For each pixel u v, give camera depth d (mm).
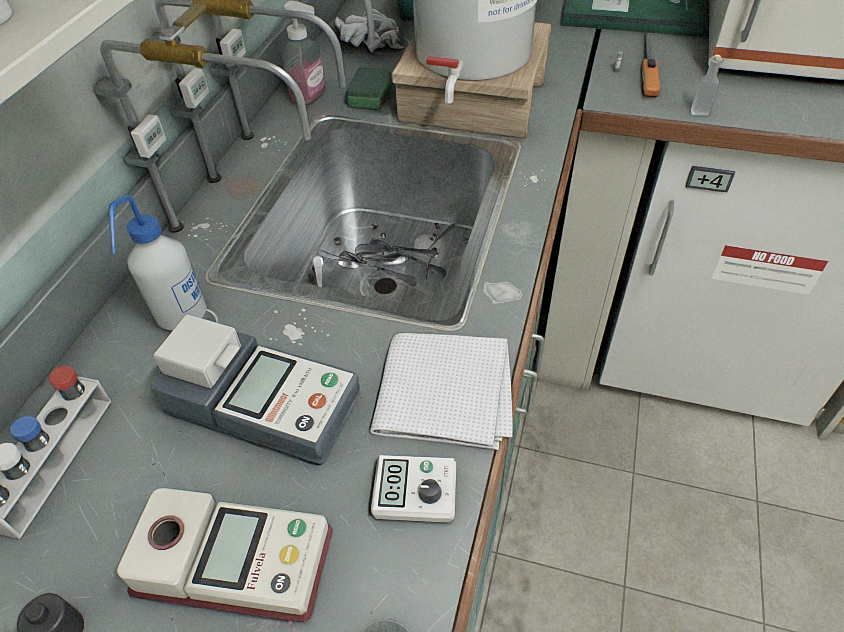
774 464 1764
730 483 1731
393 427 799
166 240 857
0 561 719
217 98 1154
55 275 875
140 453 800
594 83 1327
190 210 1098
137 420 831
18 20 579
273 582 651
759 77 1324
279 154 1196
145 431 820
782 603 1535
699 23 1440
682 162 1319
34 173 822
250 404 784
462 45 1099
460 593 685
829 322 1509
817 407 1717
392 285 1235
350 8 1574
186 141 1080
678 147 1298
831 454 1779
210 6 903
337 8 1555
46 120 825
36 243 845
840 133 1193
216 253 1029
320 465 783
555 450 1806
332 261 1283
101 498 763
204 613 677
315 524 691
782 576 1574
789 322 1539
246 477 776
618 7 1501
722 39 1276
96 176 925
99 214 944
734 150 1272
